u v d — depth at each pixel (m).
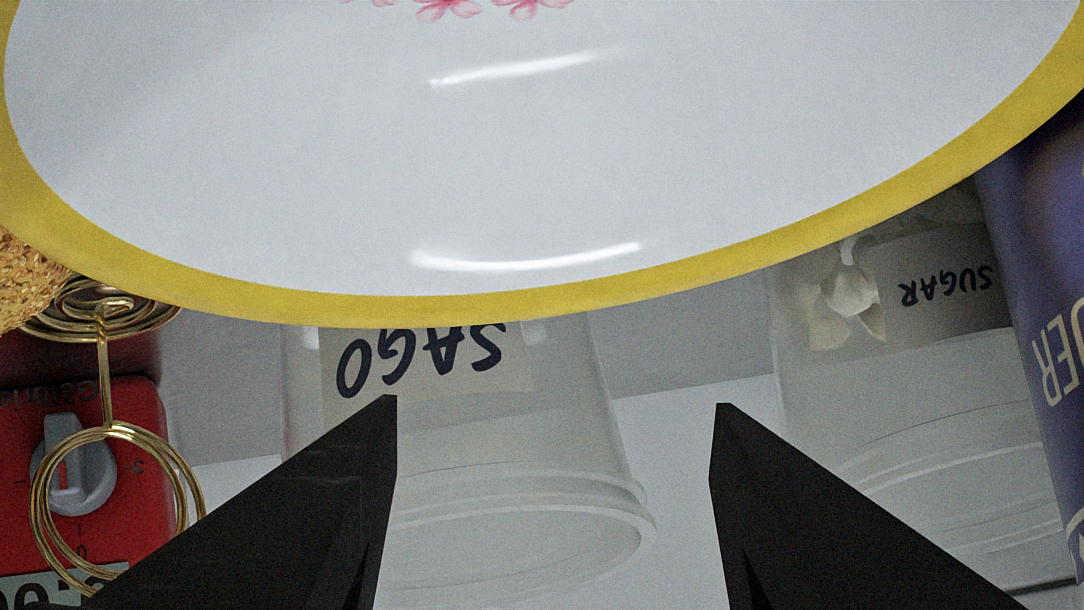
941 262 0.474
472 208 0.413
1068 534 0.391
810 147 0.403
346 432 0.197
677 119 0.409
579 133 0.411
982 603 0.164
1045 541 0.620
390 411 0.203
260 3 0.370
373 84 0.396
